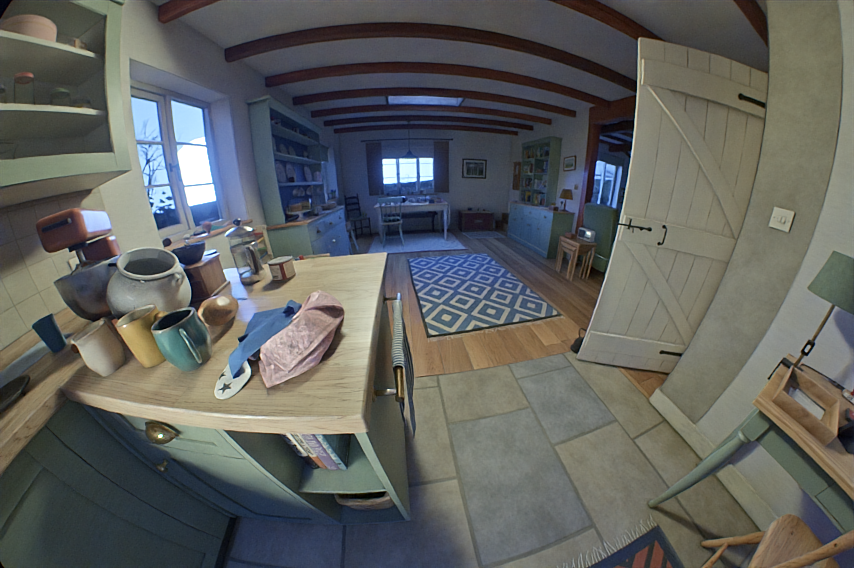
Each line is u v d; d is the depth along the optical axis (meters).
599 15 0.756
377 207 4.032
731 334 0.648
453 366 1.508
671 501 0.576
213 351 0.306
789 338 0.393
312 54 1.341
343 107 2.786
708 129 0.646
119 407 0.173
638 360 1.315
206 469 0.335
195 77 0.763
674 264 0.998
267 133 1.516
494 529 0.647
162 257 0.349
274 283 0.571
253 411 0.220
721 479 0.549
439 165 4.901
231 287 0.550
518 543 0.589
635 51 1.050
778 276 0.440
